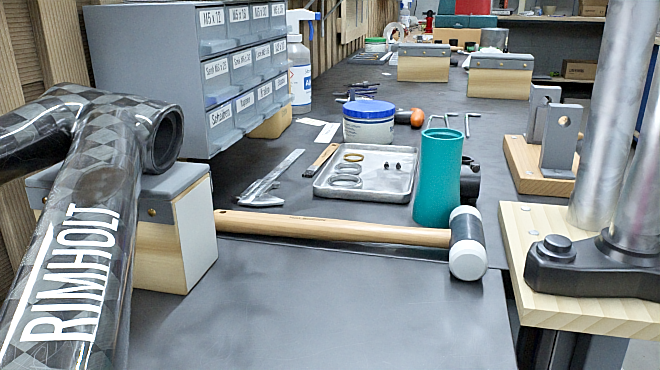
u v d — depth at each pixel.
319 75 1.539
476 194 0.595
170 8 0.493
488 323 0.391
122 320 0.209
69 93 0.403
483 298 0.423
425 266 0.474
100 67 0.538
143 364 0.351
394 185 0.663
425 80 1.413
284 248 0.510
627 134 0.460
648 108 0.359
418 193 0.555
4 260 0.467
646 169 0.367
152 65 0.522
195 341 0.374
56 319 0.186
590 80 5.697
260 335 0.381
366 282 0.449
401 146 0.784
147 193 0.395
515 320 0.568
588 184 0.489
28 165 0.350
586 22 5.376
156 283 0.433
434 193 0.538
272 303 0.420
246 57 0.630
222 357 0.358
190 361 0.354
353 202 0.618
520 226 0.512
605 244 0.400
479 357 0.355
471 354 0.358
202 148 0.547
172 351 0.364
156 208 0.398
